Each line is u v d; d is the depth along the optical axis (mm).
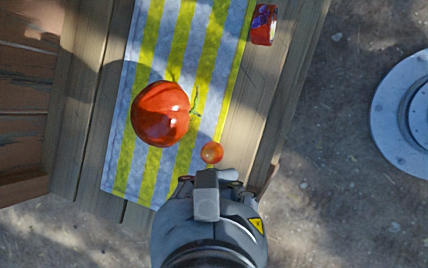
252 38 372
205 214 171
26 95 468
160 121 367
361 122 1174
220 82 421
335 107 1194
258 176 794
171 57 437
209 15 415
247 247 176
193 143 442
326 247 1261
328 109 1201
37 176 508
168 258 159
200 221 172
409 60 1063
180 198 219
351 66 1163
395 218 1177
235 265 145
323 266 1273
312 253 1280
